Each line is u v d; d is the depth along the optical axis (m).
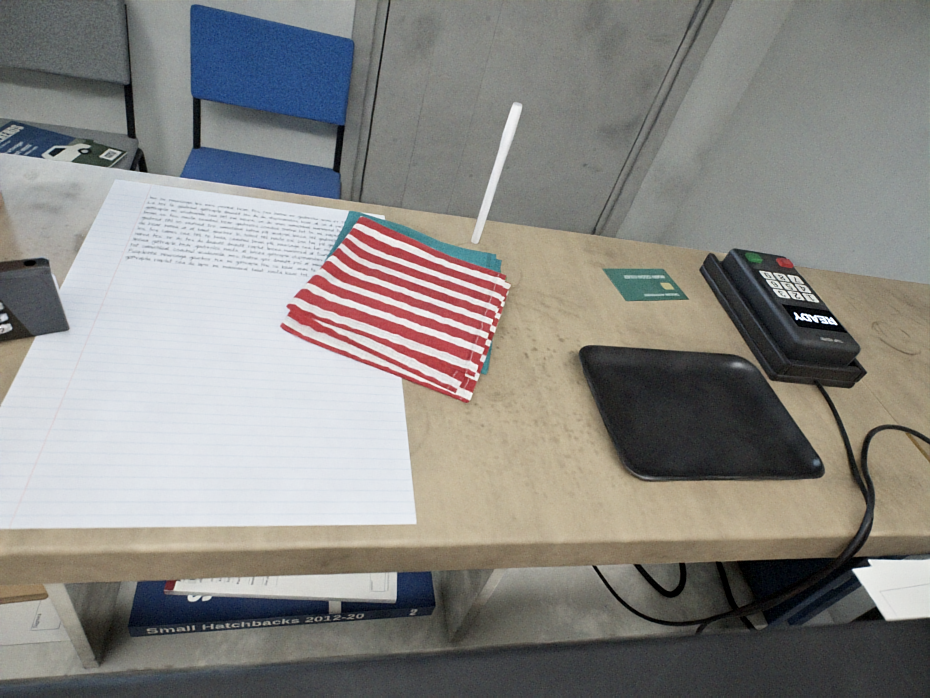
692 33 1.766
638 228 2.248
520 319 0.556
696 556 0.448
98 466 0.352
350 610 0.573
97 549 0.321
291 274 0.519
